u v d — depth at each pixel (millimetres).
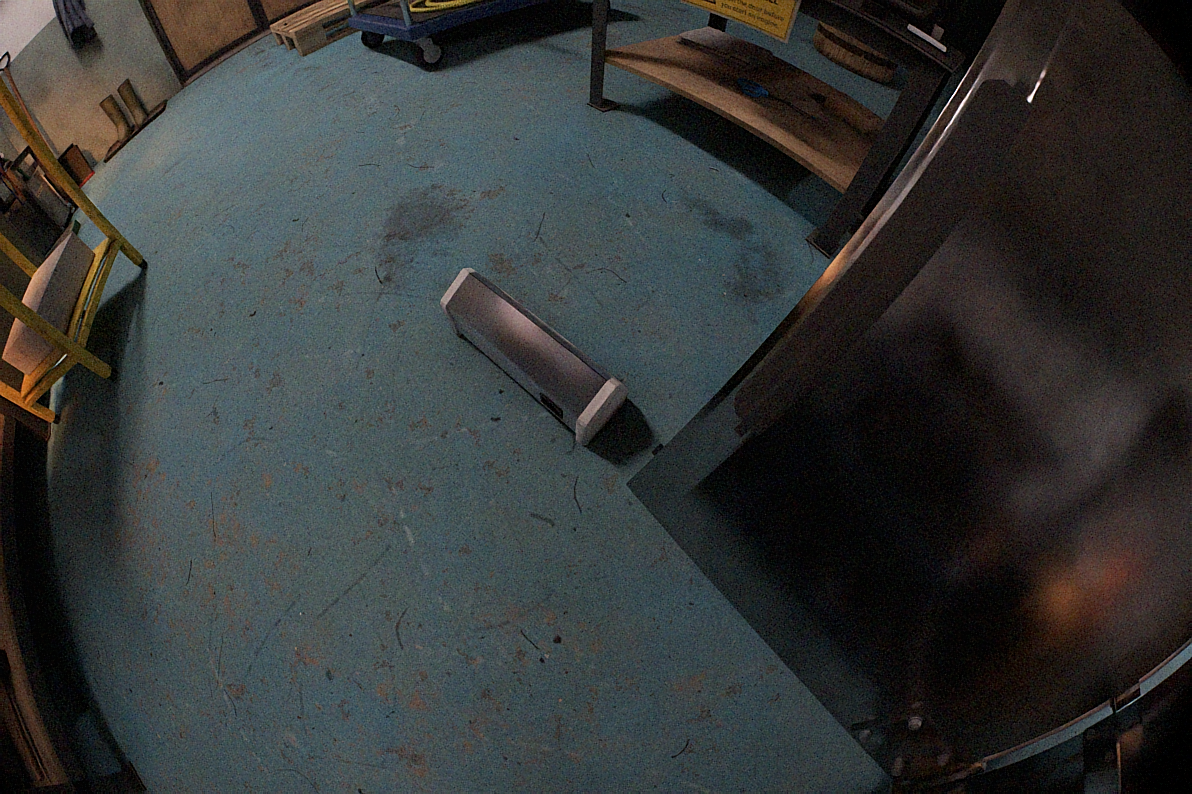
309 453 486
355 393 523
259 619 385
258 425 501
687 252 628
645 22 1178
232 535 430
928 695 179
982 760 144
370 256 629
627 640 399
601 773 328
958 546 166
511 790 316
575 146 753
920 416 177
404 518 455
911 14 260
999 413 141
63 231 829
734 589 294
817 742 323
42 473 421
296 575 416
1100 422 90
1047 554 118
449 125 804
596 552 442
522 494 470
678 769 326
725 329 567
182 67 1476
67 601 316
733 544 286
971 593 159
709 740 341
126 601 355
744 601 290
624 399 498
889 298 156
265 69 1228
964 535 163
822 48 1175
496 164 728
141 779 196
